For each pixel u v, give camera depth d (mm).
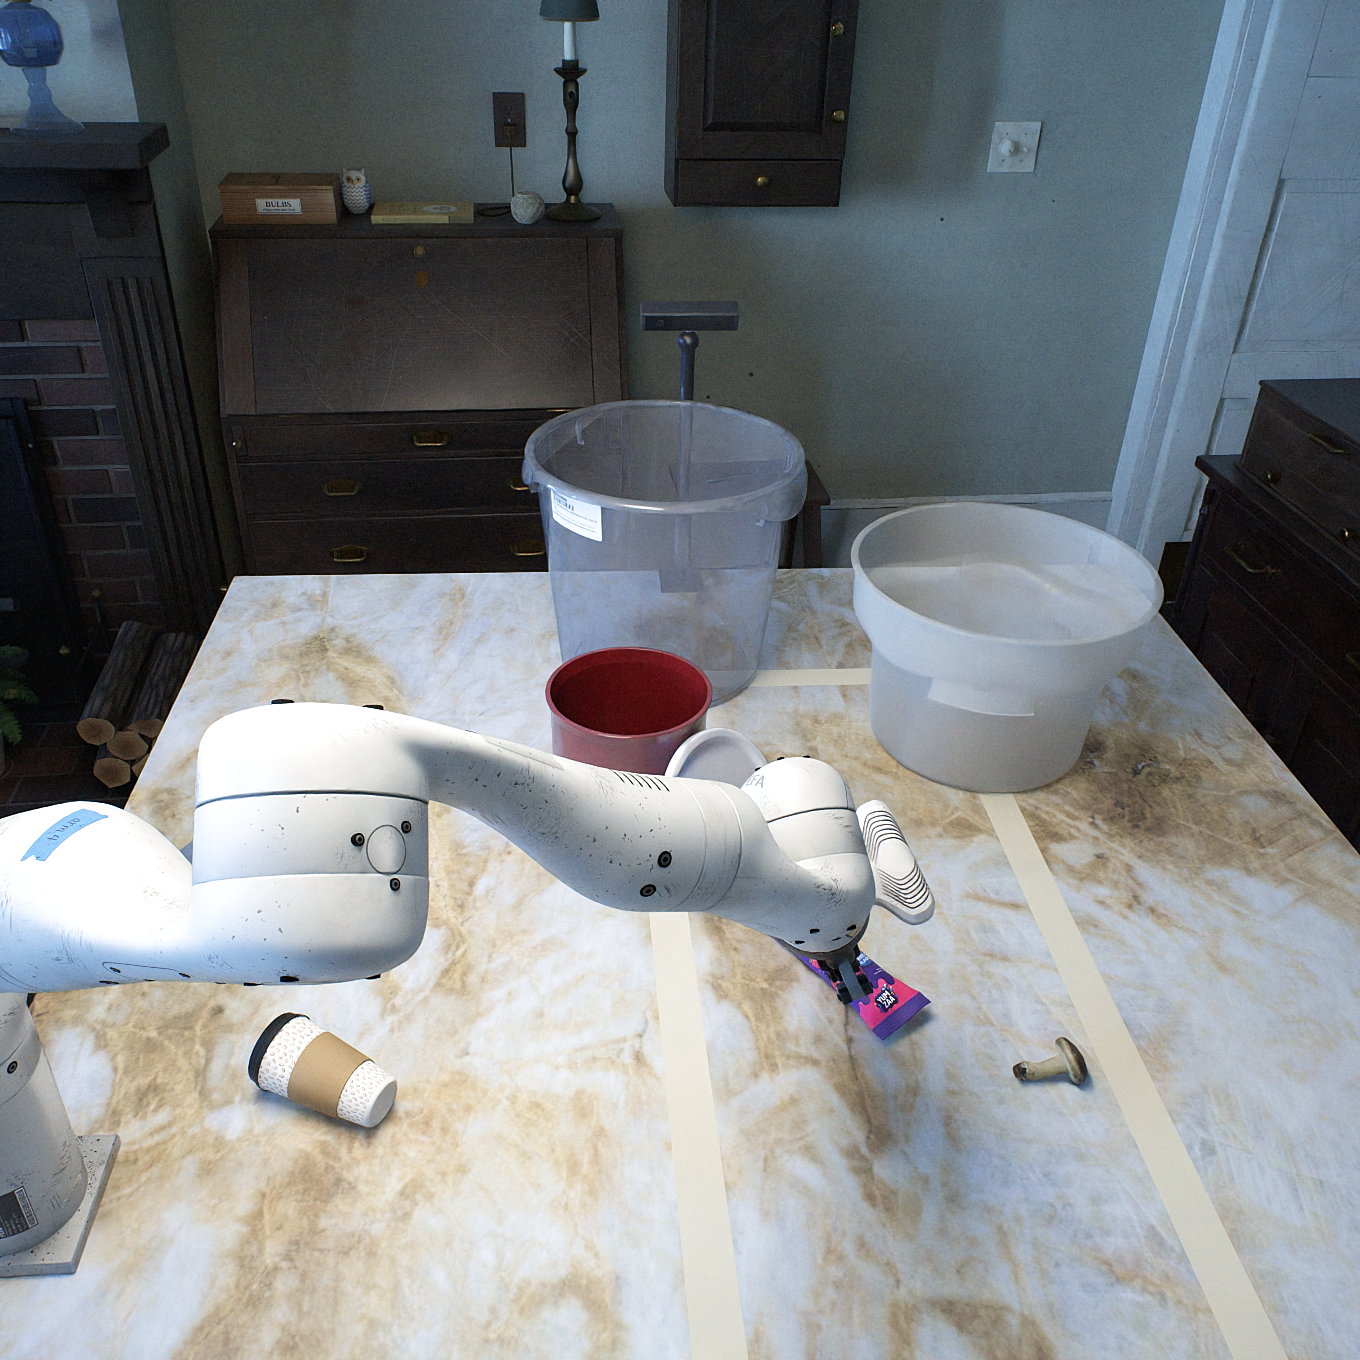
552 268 2622
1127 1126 1001
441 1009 1086
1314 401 2014
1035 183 3013
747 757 1246
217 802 468
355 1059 976
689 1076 1032
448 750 515
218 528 2807
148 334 2513
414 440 2636
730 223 2970
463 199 2863
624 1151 969
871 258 3059
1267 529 2060
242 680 1525
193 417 2625
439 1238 902
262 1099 1001
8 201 2351
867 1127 994
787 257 3031
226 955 459
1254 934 1193
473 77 2730
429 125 2770
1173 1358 842
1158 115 2964
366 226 2606
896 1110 1008
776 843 657
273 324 2555
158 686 2634
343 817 464
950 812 1340
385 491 2707
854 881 683
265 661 1563
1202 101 2955
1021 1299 874
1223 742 1467
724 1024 1080
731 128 2676
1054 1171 964
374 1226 909
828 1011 1096
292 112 2721
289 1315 851
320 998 1093
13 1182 839
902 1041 1069
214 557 2791
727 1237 909
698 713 1190
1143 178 3040
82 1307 852
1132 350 3280
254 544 2733
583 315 2634
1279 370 3177
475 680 1539
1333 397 2033
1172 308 3133
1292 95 2814
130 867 559
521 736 1439
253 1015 1075
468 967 1129
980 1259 899
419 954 1141
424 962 1133
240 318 2547
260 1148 962
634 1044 1059
